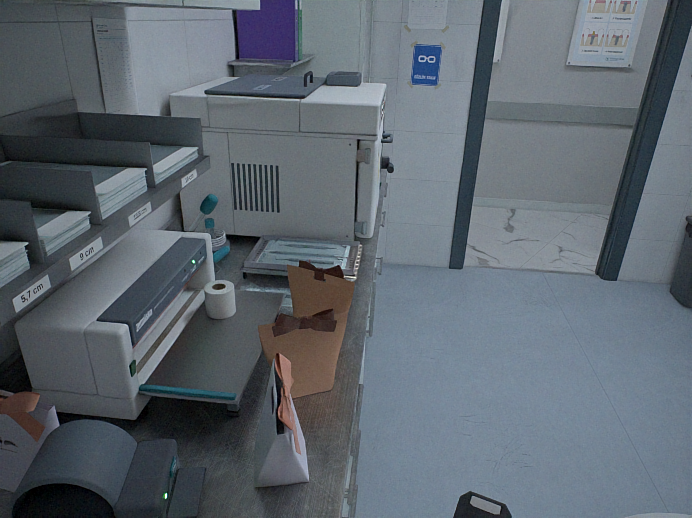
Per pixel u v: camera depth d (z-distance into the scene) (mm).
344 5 2270
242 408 889
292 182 1442
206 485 743
